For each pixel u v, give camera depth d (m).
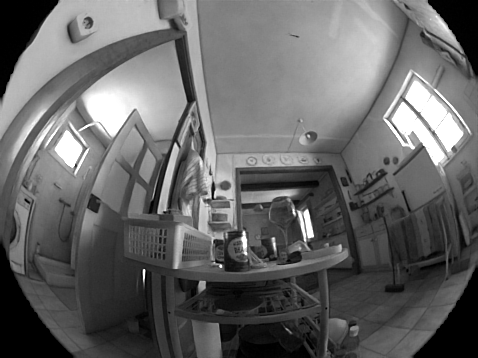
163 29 0.398
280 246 1.218
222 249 0.515
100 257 0.551
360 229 1.757
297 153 2.835
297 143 2.612
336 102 1.778
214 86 1.603
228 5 0.741
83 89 0.154
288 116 2.070
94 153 1.628
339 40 0.956
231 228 2.007
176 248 0.313
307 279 0.732
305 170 2.663
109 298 0.444
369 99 1.608
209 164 2.004
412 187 0.796
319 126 2.233
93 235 0.554
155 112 1.571
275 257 0.553
